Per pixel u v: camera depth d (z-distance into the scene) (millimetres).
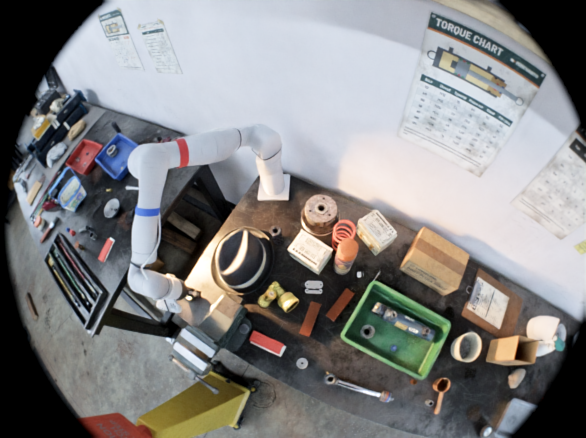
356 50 566
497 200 702
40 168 1385
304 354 849
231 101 992
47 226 1119
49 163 1315
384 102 670
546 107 363
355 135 844
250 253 897
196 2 581
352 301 925
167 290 682
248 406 1483
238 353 853
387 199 1046
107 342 1641
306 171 1178
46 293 1799
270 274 980
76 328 1668
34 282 1846
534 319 779
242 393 1362
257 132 836
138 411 1397
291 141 1045
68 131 1533
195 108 1153
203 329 766
